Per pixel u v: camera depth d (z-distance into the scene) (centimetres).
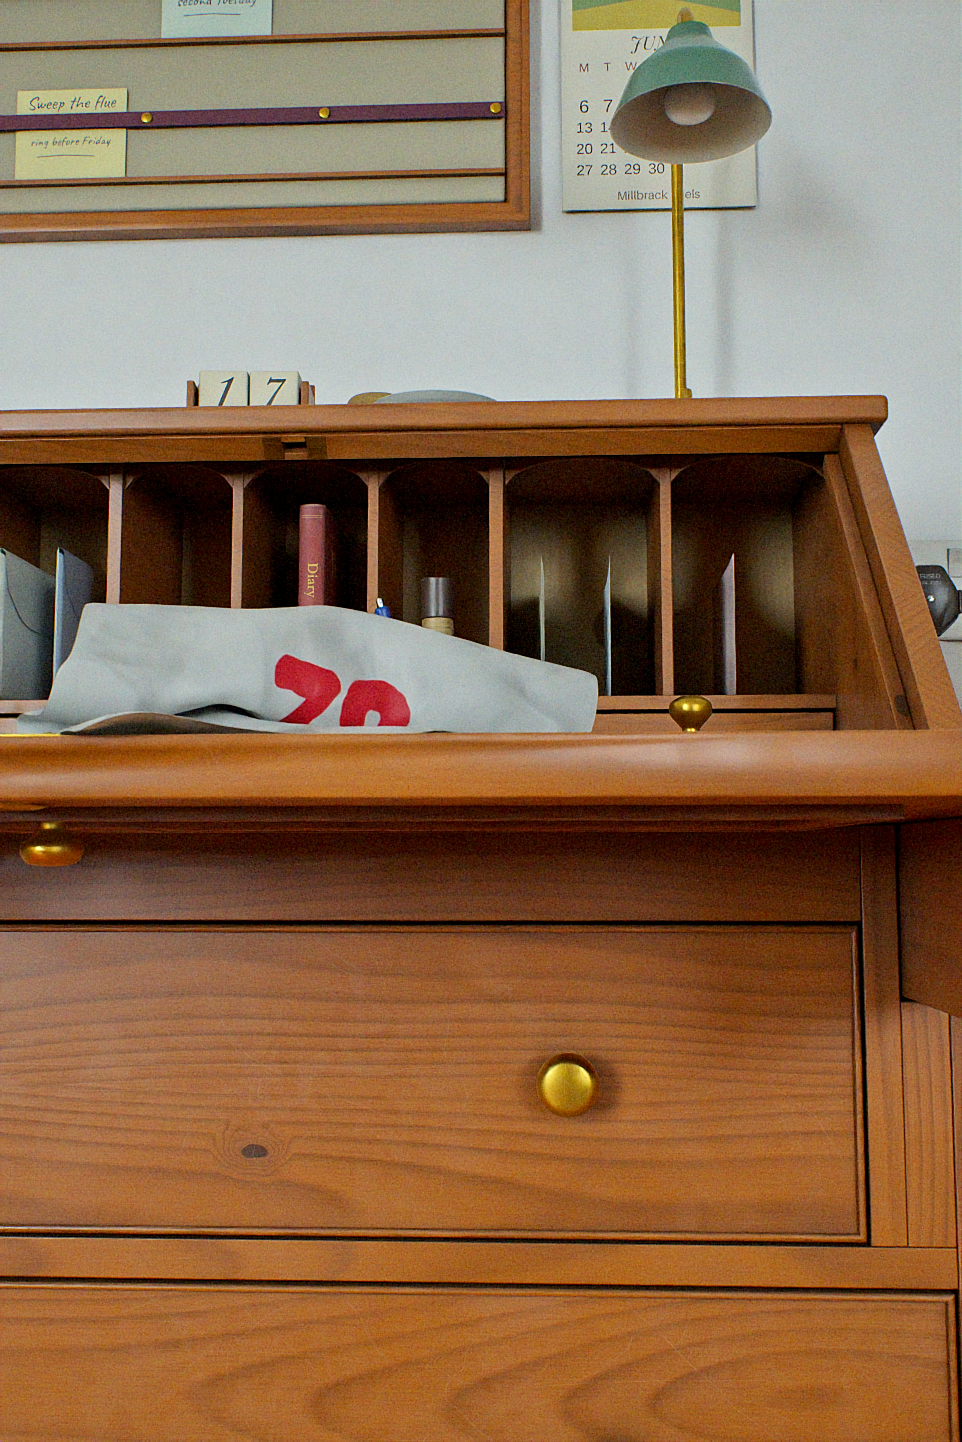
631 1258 71.6
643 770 43.5
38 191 128.5
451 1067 73.2
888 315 124.8
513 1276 71.8
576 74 127.8
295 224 126.2
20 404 127.9
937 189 125.7
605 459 104.3
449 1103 73.0
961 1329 70.5
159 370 127.6
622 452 100.3
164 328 128.0
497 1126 72.8
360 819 50.0
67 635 106.6
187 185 127.8
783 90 127.4
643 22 128.0
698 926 73.0
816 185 126.3
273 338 127.4
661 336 125.6
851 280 125.3
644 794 43.4
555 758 43.7
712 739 43.5
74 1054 74.3
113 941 74.8
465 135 127.0
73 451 101.7
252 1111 73.5
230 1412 72.0
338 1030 73.7
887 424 123.8
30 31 130.2
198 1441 71.9
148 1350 72.5
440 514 121.3
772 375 124.7
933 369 124.1
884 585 85.8
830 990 72.7
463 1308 71.9
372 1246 72.3
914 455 123.3
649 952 73.3
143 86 129.0
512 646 119.8
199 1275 72.6
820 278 125.4
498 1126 72.8
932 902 66.5
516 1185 72.4
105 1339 72.7
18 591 108.5
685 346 116.8
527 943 73.7
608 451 100.3
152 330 128.0
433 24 128.3
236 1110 73.5
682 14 108.4
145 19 129.7
